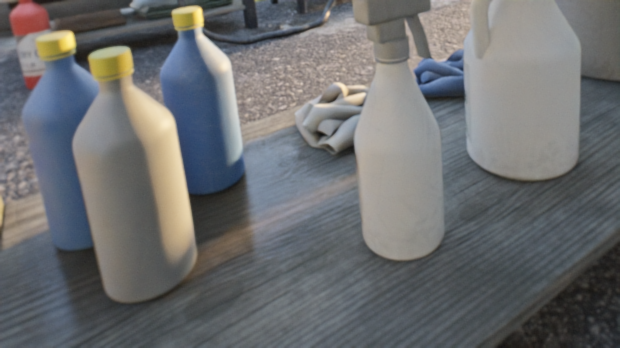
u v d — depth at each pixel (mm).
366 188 470
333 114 716
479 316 406
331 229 526
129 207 422
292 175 635
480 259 468
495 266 458
